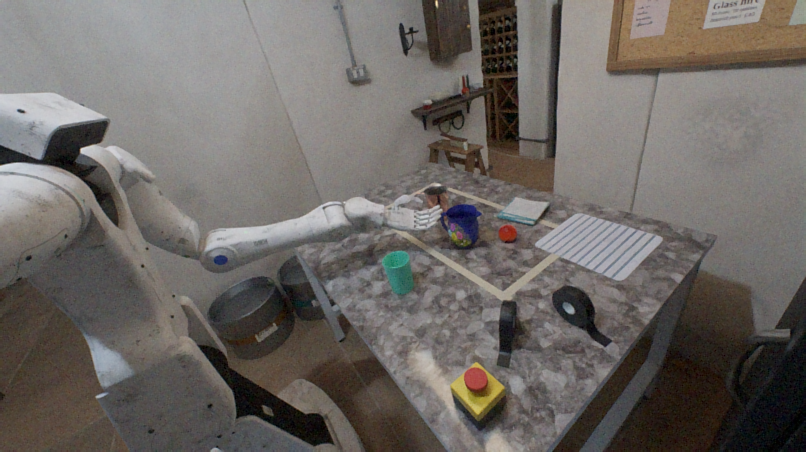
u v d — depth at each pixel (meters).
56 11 1.163
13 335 2.350
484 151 2.778
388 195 1.437
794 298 0.811
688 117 0.934
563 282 0.766
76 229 0.353
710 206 0.985
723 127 0.881
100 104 1.305
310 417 0.898
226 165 1.643
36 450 1.471
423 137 2.334
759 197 0.883
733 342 1.102
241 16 1.483
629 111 1.055
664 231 0.858
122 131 1.370
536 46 2.883
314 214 0.859
